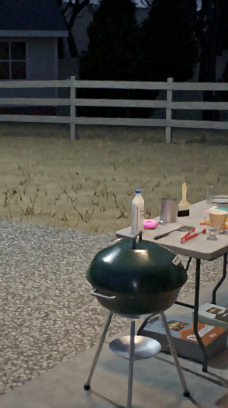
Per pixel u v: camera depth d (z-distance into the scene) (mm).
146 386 3825
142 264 3264
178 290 3358
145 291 3221
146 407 3613
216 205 4644
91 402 3656
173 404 3645
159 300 3285
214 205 4650
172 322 4374
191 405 3637
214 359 4147
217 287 4907
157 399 3692
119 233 3995
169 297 3315
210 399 3698
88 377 3762
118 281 3245
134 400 3680
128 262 3276
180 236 3946
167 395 3734
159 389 3795
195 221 4258
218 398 3709
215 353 4191
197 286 3916
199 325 4340
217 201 4759
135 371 3991
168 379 3904
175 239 3889
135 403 3651
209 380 3898
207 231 4050
